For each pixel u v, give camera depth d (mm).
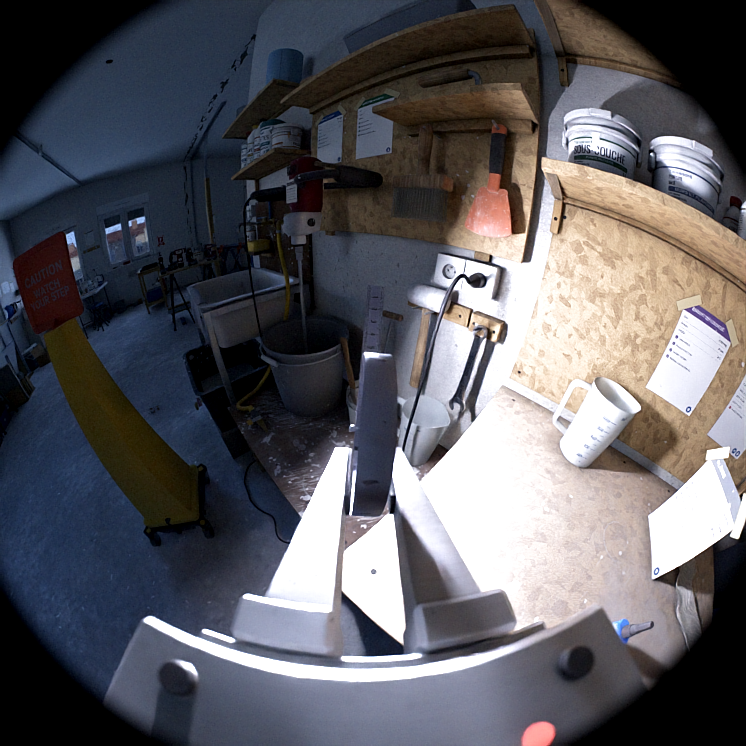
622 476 325
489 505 330
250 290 1394
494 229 399
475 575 240
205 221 4169
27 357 1498
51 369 1735
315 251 977
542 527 283
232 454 1217
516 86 165
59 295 314
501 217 379
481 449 428
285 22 367
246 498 1056
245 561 791
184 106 1252
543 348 479
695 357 195
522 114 235
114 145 1258
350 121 527
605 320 347
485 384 649
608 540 227
